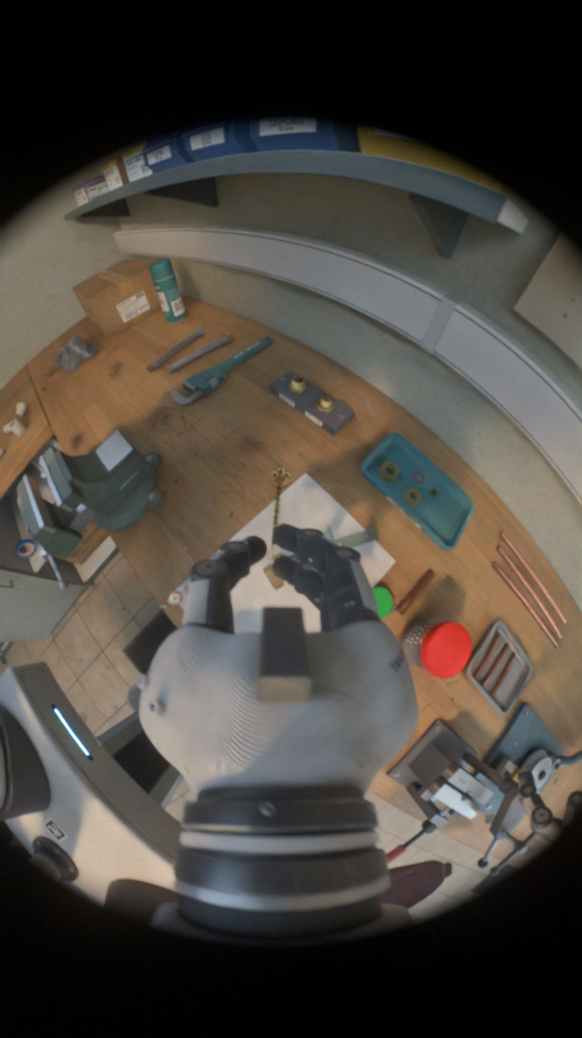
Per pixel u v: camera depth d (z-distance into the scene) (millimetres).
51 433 524
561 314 128
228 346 545
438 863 666
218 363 526
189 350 546
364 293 309
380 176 78
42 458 292
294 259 322
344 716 63
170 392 503
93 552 1186
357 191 172
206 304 622
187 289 625
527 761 250
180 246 420
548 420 230
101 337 603
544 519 363
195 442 462
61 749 184
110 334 583
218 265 468
